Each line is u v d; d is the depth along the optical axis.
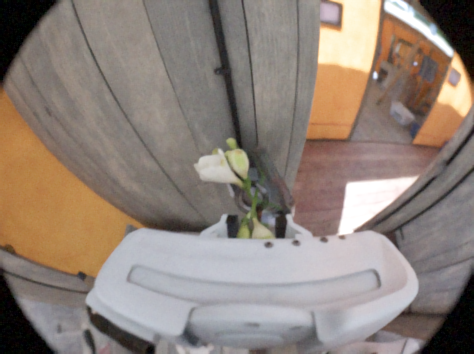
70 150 0.256
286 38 0.121
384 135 1.848
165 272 0.075
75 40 0.077
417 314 0.364
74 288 0.187
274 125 0.227
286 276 0.071
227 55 0.144
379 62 2.679
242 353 0.298
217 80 0.171
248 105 0.201
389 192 1.341
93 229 0.440
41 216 0.219
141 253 0.086
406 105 2.236
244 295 0.064
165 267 0.077
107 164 0.308
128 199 0.466
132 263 0.076
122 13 0.077
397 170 1.470
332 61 1.045
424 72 1.073
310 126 1.733
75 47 0.086
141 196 0.440
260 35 0.122
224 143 0.262
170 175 0.342
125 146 0.262
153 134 0.242
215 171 0.139
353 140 1.836
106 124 0.213
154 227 0.740
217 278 0.072
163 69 0.152
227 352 0.304
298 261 0.079
